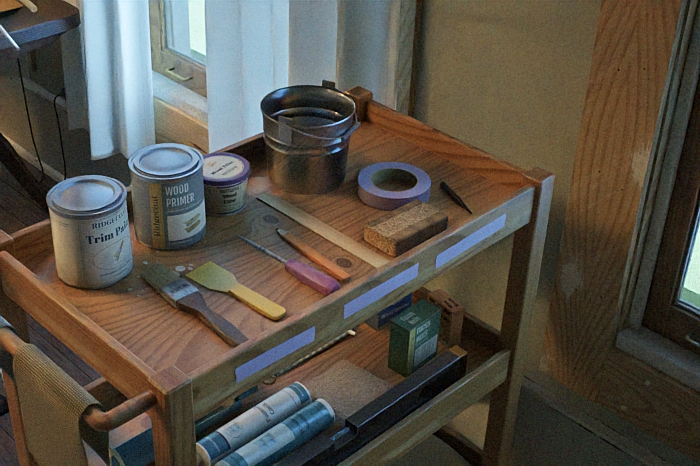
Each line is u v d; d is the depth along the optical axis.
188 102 2.718
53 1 2.679
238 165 1.644
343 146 1.694
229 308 1.447
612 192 1.830
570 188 1.894
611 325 1.943
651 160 1.759
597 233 1.887
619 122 1.765
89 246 1.433
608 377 1.996
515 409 1.964
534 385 2.171
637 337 1.949
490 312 2.194
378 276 1.459
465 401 1.817
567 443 2.143
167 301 1.456
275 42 2.189
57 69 3.169
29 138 3.443
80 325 1.350
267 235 1.605
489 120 1.999
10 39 2.383
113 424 1.208
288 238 1.586
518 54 1.890
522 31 1.865
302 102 1.771
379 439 1.666
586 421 2.089
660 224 1.837
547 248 2.013
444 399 1.757
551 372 2.102
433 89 2.074
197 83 2.741
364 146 1.858
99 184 1.474
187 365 1.343
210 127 2.499
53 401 1.246
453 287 2.248
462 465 2.064
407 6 2.016
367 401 1.795
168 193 1.507
